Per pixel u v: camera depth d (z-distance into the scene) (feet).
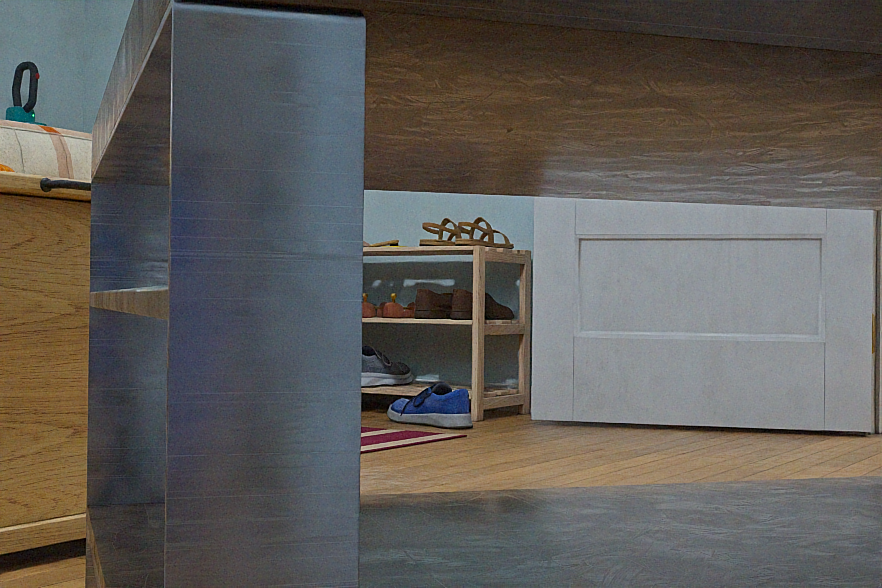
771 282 10.228
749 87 1.677
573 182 3.018
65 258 4.974
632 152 2.409
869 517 3.015
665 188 3.145
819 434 10.160
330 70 1.247
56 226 4.934
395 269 12.701
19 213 4.783
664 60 1.499
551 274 10.674
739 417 10.251
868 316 9.994
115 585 2.204
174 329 1.199
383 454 8.480
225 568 1.213
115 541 2.603
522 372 11.651
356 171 1.255
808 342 10.114
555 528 2.816
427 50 1.456
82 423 5.053
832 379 10.062
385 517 2.932
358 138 1.256
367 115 1.971
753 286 10.265
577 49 1.440
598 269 10.603
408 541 2.642
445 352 12.367
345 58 1.252
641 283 10.506
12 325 4.759
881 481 3.642
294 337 1.235
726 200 3.481
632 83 1.657
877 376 10.278
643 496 3.302
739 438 9.779
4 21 14.210
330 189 1.247
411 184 3.121
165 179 2.962
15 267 4.769
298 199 1.237
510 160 2.569
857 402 10.009
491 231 11.425
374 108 1.899
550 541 2.661
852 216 10.035
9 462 4.751
